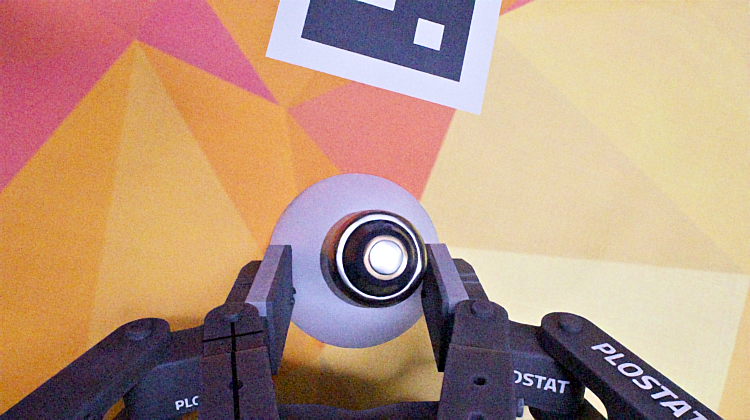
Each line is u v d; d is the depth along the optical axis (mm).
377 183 167
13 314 154
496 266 182
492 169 186
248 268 141
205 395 78
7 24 163
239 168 170
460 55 189
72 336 156
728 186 203
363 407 168
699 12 210
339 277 123
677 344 191
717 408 191
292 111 175
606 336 102
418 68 185
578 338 101
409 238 123
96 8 168
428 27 188
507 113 190
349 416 83
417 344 174
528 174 188
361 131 179
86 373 90
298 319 161
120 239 161
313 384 166
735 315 197
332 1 182
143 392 100
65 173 161
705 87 206
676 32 207
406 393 171
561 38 197
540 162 190
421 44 186
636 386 88
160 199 165
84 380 88
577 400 106
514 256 184
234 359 86
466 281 135
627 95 199
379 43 184
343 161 177
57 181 160
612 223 192
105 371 90
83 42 166
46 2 165
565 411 106
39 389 86
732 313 196
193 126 169
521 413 78
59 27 165
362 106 180
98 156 163
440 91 186
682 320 192
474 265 181
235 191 169
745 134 207
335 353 169
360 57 182
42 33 164
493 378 82
